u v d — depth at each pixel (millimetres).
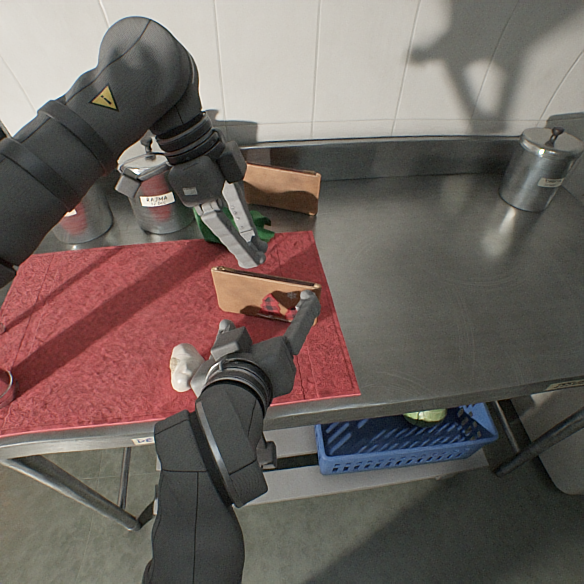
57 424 512
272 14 681
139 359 587
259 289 586
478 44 766
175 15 660
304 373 577
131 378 565
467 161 956
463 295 698
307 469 1202
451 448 1068
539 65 817
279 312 613
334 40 730
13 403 530
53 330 619
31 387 548
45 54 682
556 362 603
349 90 812
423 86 823
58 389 548
